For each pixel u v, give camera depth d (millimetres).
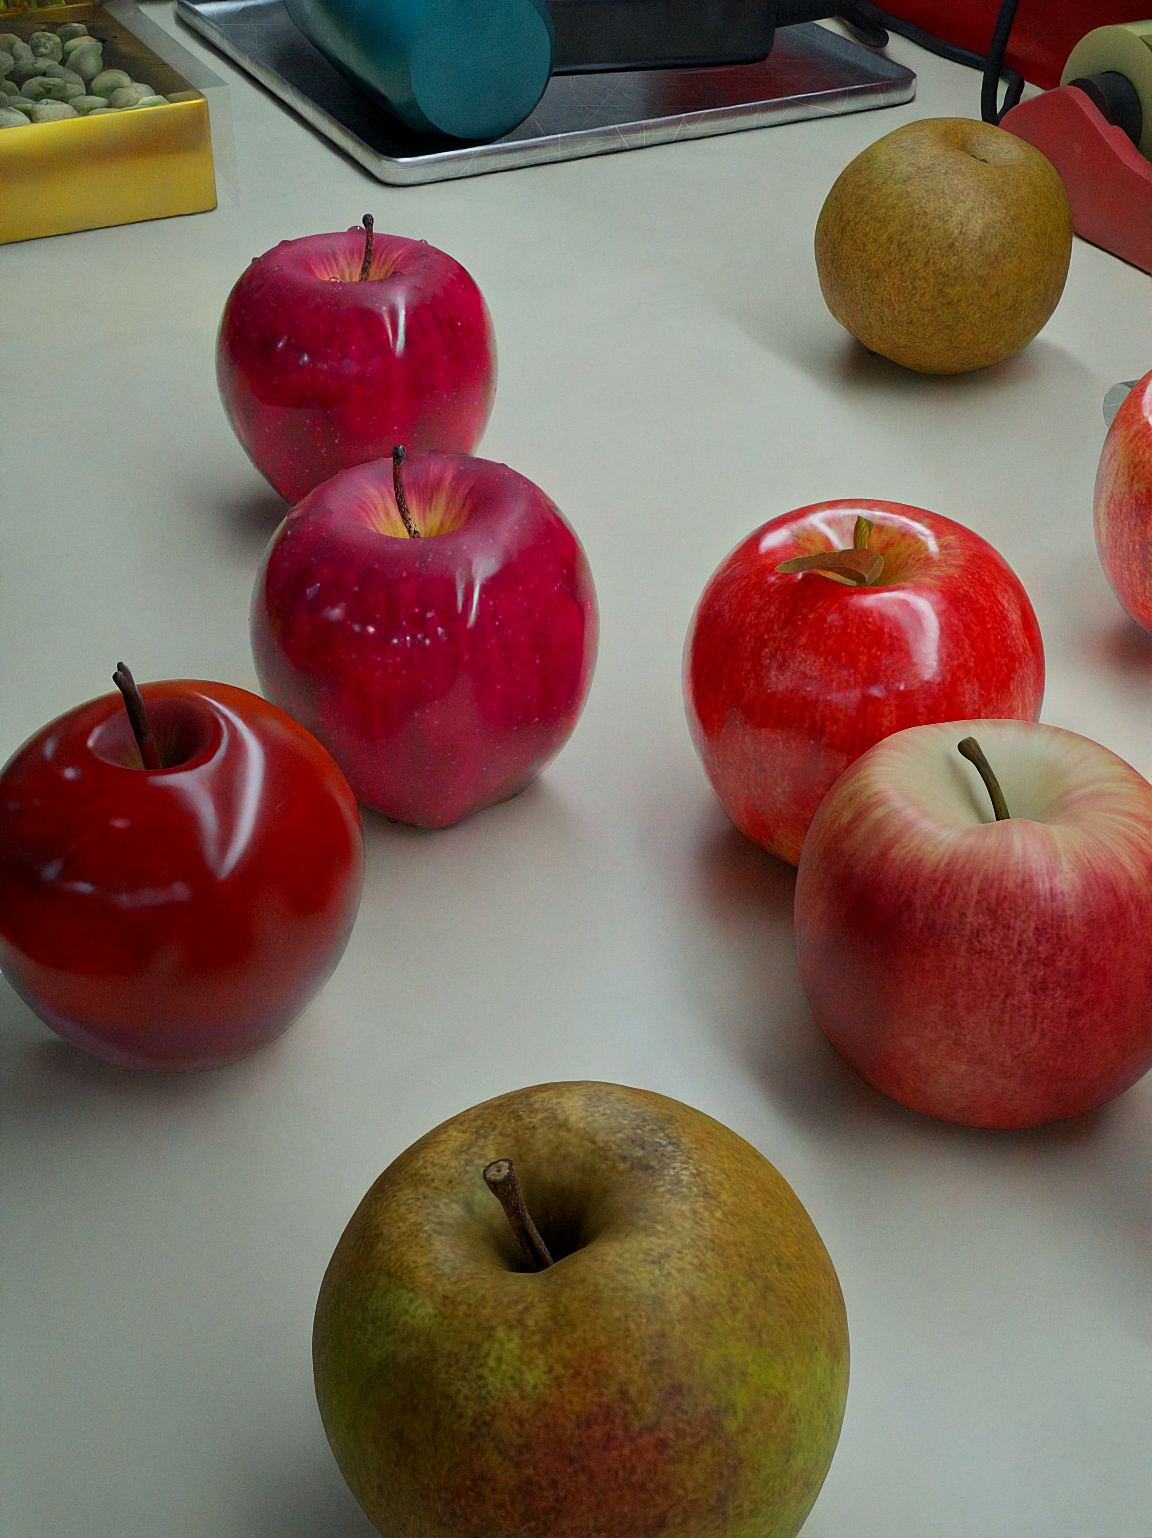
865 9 1063
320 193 865
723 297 779
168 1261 404
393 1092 441
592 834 513
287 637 479
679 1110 341
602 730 550
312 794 417
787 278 794
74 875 397
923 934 396
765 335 752
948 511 646
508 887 496
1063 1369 383
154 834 398
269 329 590
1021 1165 424
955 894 393
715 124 917
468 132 883
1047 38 962
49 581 611
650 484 660
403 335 588
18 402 707
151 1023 409
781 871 502
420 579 468
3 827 408
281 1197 417
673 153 905
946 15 1023
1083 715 556
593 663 501
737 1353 307
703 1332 305
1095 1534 355
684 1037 455
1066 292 784
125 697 404
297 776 416
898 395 712
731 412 702
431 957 476
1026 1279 400
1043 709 558
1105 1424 374
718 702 473
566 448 680
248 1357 385
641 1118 333
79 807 401
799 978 470
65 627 590
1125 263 807
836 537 485
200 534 634
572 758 539
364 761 485
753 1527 312
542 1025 458
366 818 518
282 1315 393
